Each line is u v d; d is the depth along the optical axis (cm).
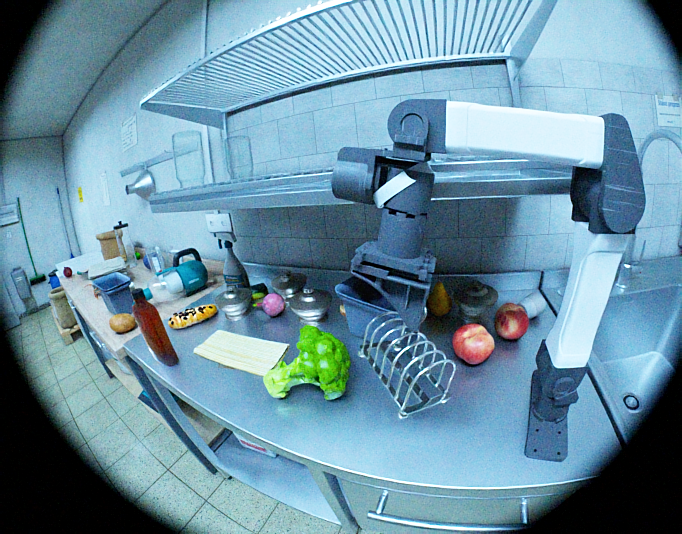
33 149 184.0
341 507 37.2
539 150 21.2
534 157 21.9
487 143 23.3
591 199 19.9
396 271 29.6
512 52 52.5
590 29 44.1
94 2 68.8
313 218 89.9
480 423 29.5
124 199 148.0
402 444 29.0
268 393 42.1
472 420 30.6
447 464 23.7
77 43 91.1
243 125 92.9
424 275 27.0
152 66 111.1
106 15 83.9
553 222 61.9
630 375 39.1
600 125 16.9
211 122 88.6
